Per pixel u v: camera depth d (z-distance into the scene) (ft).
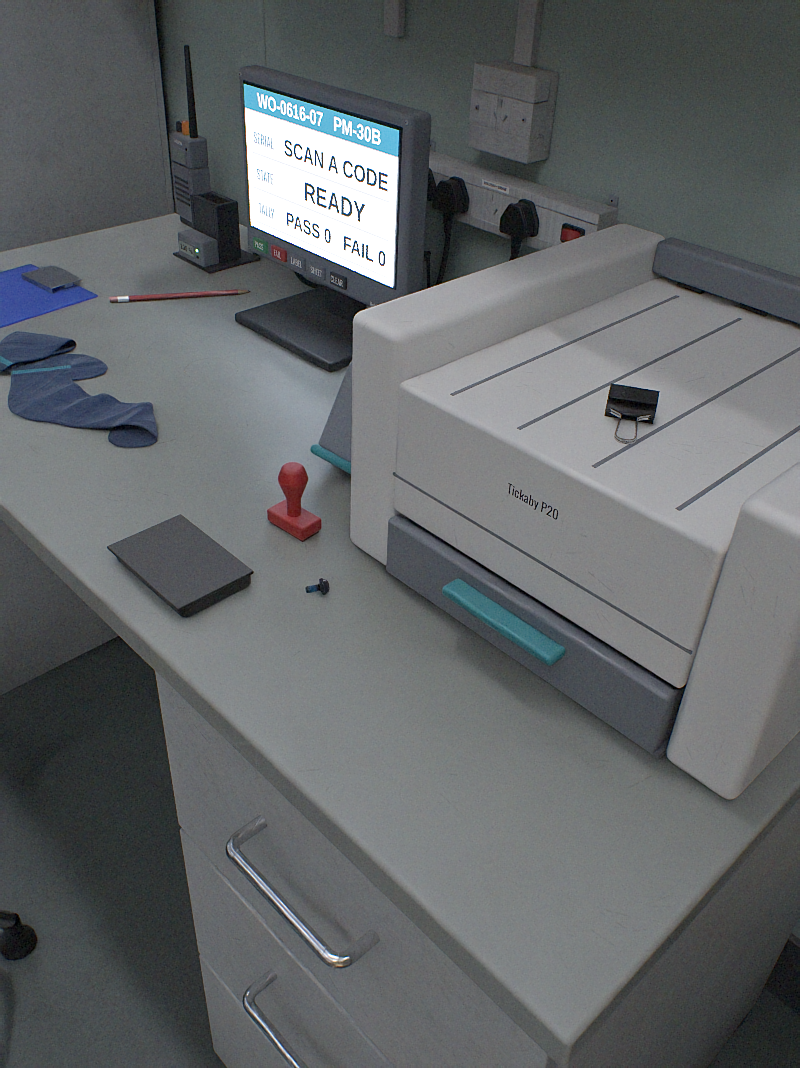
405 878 1.774
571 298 2.508
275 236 3.672
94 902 4.384
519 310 2.368
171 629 2.302
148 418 3.038
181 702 2.347
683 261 2.638
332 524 2.680
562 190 3.378
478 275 2.403
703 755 1.913
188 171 4.427
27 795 4.851
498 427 2.010
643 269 2.698
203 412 3.168
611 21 2.999
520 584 2.122
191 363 3.456
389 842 1.837
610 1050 2.025
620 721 2.021
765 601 1.659
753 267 2.530
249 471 2.886
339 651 2.263
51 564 2.579
